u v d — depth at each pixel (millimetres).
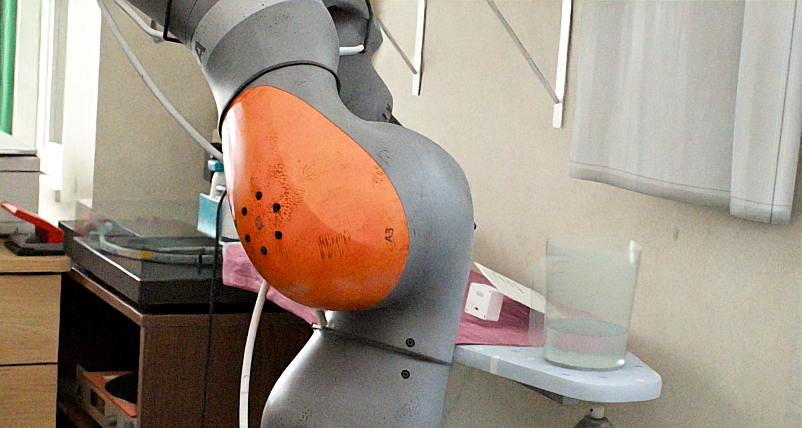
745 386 2163
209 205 2897
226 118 1626
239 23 1645
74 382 3507
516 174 2664
